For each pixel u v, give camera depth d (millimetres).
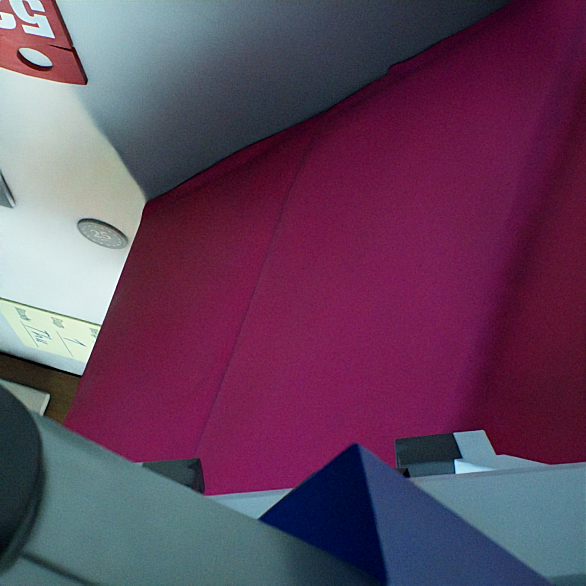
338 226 376
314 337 349
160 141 498
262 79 433
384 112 384
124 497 66
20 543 58
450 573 58
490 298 287
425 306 308
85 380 519
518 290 286
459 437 213
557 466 168
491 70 332
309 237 391
